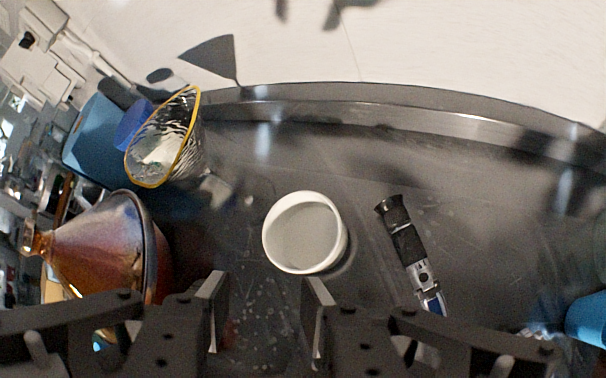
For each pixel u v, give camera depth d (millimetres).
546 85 163
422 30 200
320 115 355
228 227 360
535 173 220
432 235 255
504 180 239
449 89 259
